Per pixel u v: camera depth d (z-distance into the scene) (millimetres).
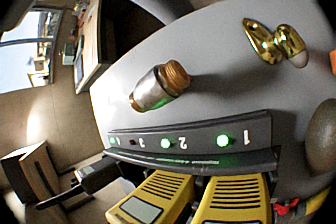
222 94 108
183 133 115
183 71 95
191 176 93
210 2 719
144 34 1211
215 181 74
